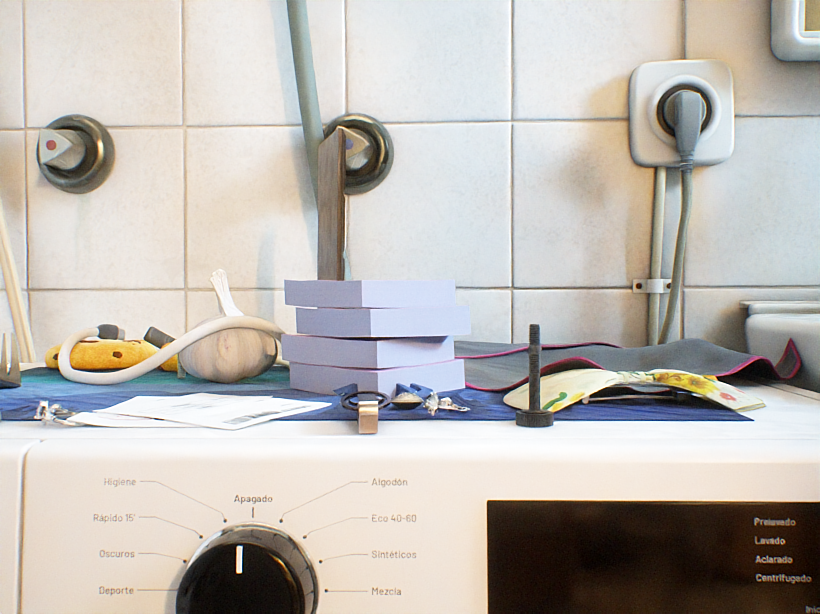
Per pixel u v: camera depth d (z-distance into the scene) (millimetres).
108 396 473
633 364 562
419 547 323
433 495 324
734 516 319
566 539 321
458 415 392
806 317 612
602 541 320
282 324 750
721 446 326
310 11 742
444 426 371
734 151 721
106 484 328
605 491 322
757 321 632
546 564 320
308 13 742
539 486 323
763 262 722
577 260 731
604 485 323
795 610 316
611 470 323
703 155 709
